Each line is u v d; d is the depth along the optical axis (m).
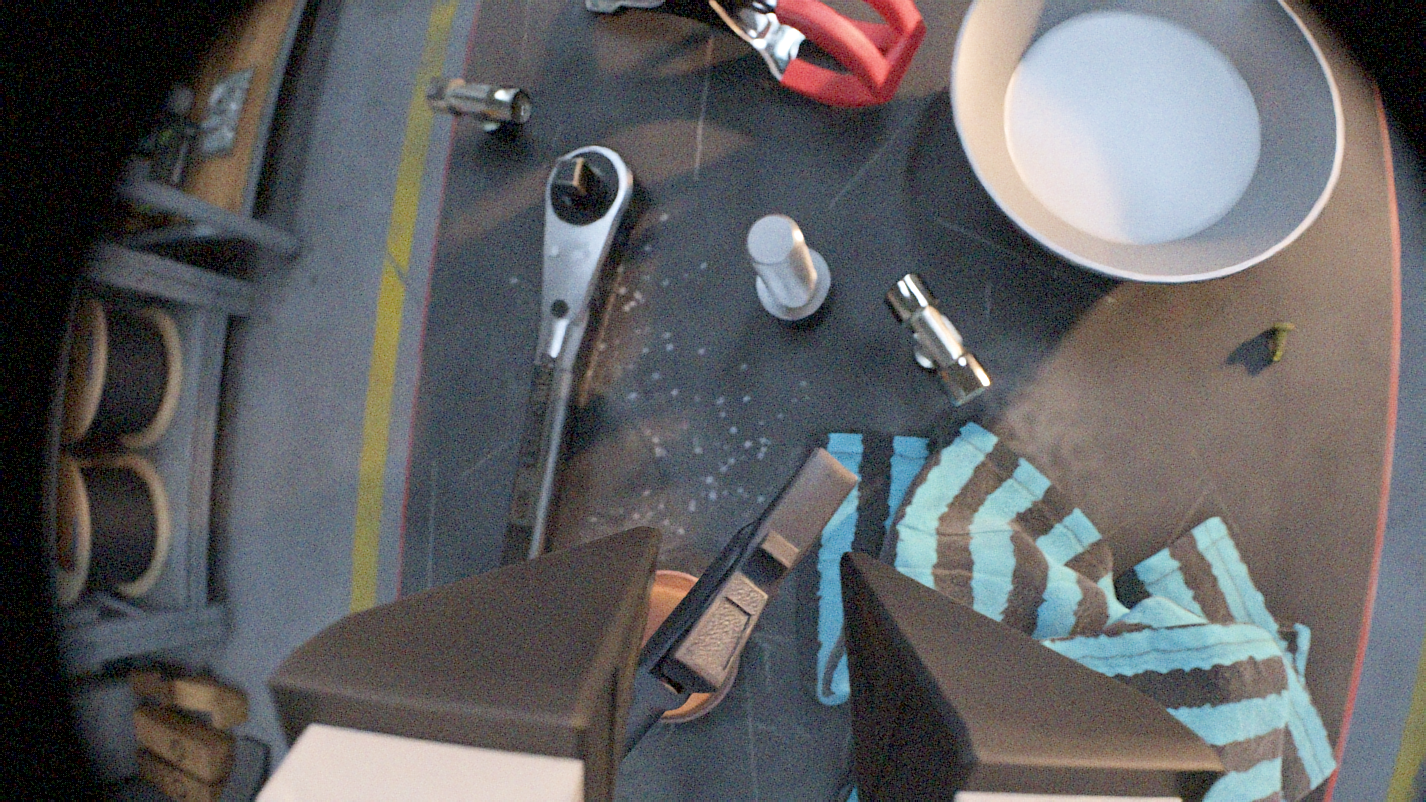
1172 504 0.250
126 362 1.265
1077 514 0.255
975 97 0.231
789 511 0.099
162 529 1.403
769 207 0.280
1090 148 0.241
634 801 0.298
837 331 0.275
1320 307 0.236
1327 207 0.233
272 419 1.501
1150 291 0.250
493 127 0.290
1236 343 0.243
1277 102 0.216
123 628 1.246
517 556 0.279
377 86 1.426
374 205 1.428
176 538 1.407
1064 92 0.242
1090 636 0.227
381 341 1.426
